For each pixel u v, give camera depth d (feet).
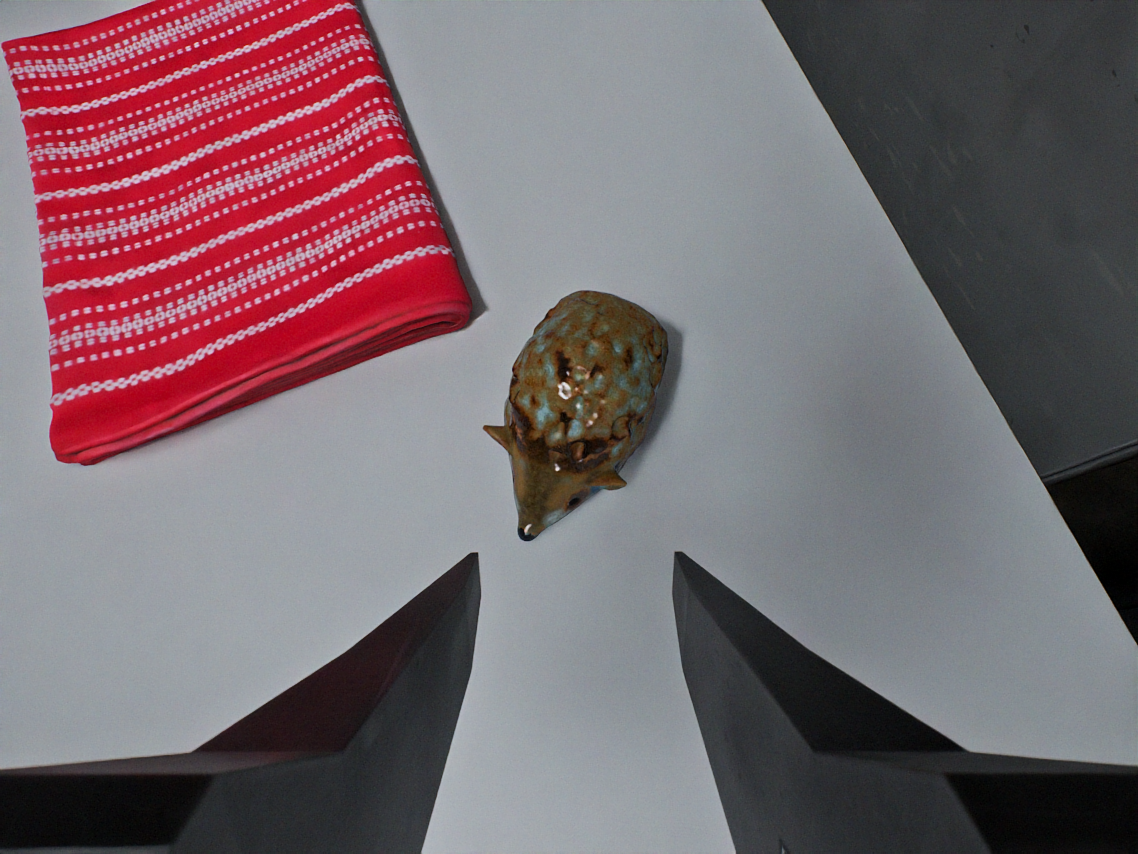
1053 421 1.265
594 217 0.882
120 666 0.732
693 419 0.776
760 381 0.786
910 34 1.314
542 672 0.696
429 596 0.339
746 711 0.278
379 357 0.836
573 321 0.663
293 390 0.830
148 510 0.791
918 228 1.478
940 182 1.362
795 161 0.887
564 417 0.642
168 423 0.757
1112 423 1.134
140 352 0.816
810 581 0.706
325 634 0.726
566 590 0.722
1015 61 1.098
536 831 0.647
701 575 0.363
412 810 0.290
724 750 0.309
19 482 0.817
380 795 0.254
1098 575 3.024
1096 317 1.099
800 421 0.766
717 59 0.956
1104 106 0.973
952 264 1.405
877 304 0.808
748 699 0.275
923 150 1.382
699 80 0.946
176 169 0.926
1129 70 0.923
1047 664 0.662
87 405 0.771
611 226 0.875
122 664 0.733
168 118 0.952
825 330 0.801
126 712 0.715
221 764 0.179
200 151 0.927
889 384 0.772
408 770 0.282
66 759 0.704
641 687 0.684
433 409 0.807
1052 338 1.204
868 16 1.420
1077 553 0.695
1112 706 0.645
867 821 0.189
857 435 0.755
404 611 0.323
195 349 0.813
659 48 0.972
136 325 0.829
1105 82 0.961
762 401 0.777
